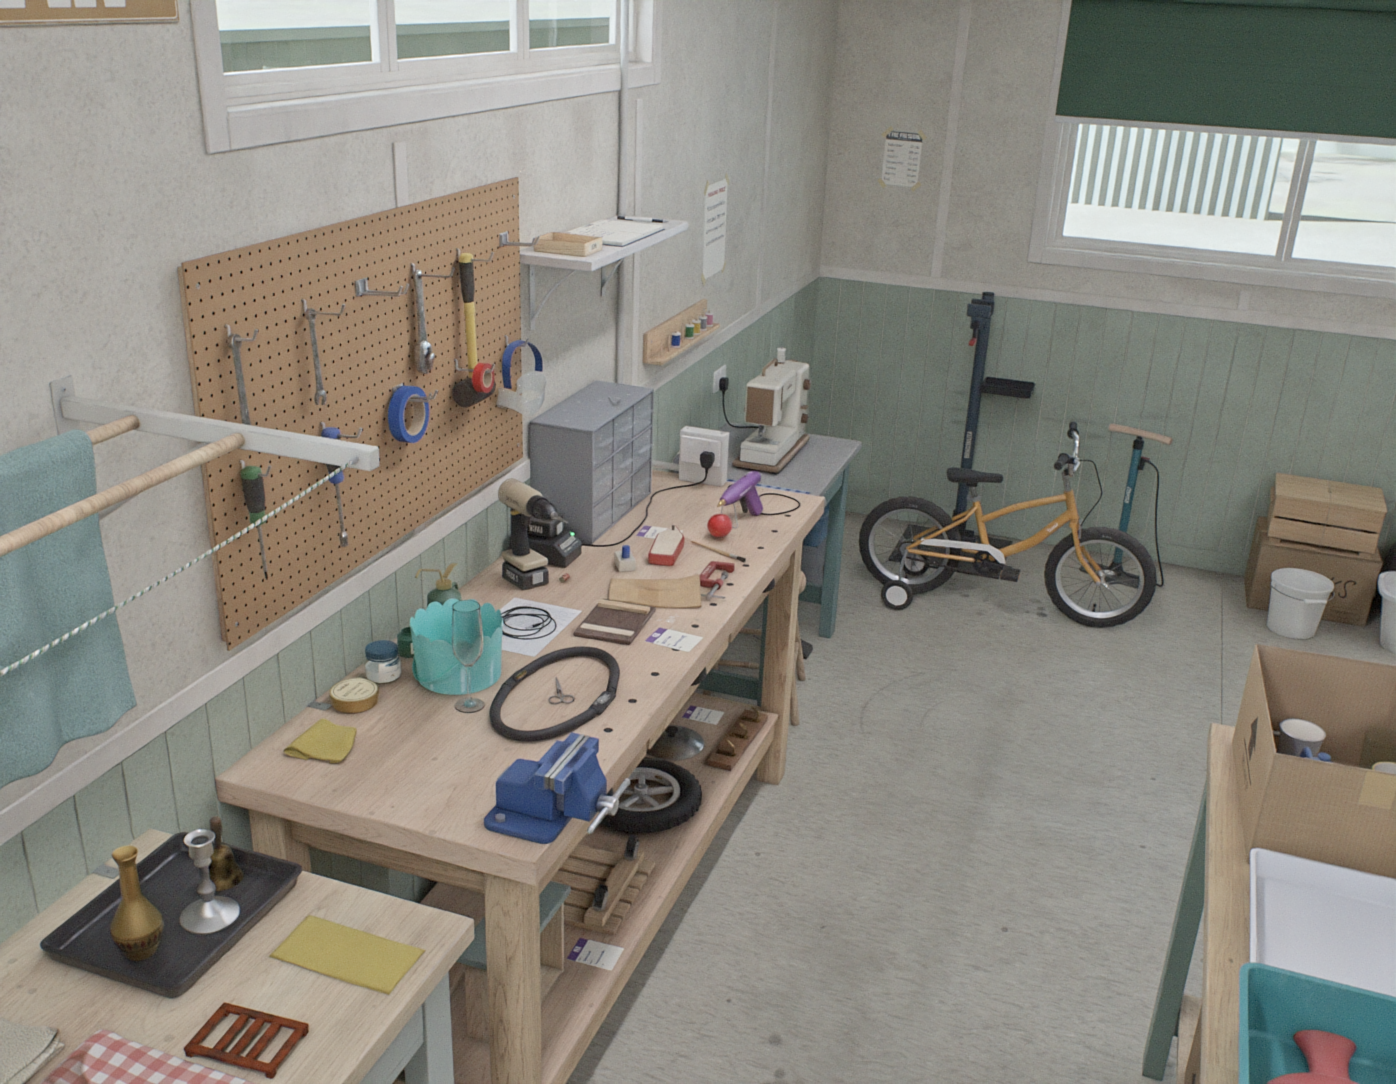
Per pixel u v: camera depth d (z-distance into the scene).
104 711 1.808
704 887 3.522
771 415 4.244
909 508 5.116
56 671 1.746
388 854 2.325
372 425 2.562
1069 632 5.002
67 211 1.802
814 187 5.389
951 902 3.504
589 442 3.216
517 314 3.056
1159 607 5.236
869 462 5.933
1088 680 4.660
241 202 2.132
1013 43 5.100
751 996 3.152
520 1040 2.352
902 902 3.496
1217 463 5.417
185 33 1.952
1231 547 5.523
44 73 1.728
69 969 1.870
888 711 4.409
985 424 5.687
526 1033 2.356
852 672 4.648
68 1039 1.750
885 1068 2.959
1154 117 5.012
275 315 2.224
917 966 3.270
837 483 4.552
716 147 4.203
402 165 2.537
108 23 1.813
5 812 1.875
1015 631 4.992
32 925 1.951
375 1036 1.775
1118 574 5.482
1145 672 4.731
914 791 3.978
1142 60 4.956
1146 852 3.740
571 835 2.269
